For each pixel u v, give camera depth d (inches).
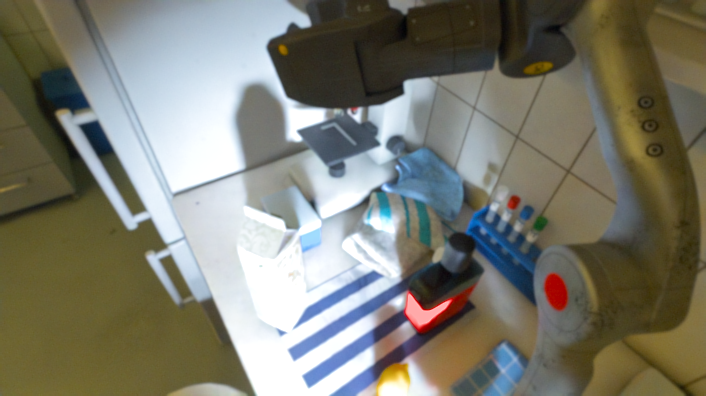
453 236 21.95
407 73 13.64
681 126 20.04
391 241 31.46
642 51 8.84
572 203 27.30
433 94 35.28
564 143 26.05
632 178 8.54
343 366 25.13
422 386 24.63
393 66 13.39
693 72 11.48
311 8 15.43
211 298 49.24
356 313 27.88
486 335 27.42
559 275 9.90
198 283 45.77
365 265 30.92
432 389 24.55
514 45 12.44
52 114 88.81
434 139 37.64
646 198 8.43
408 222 31.01
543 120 26.73
